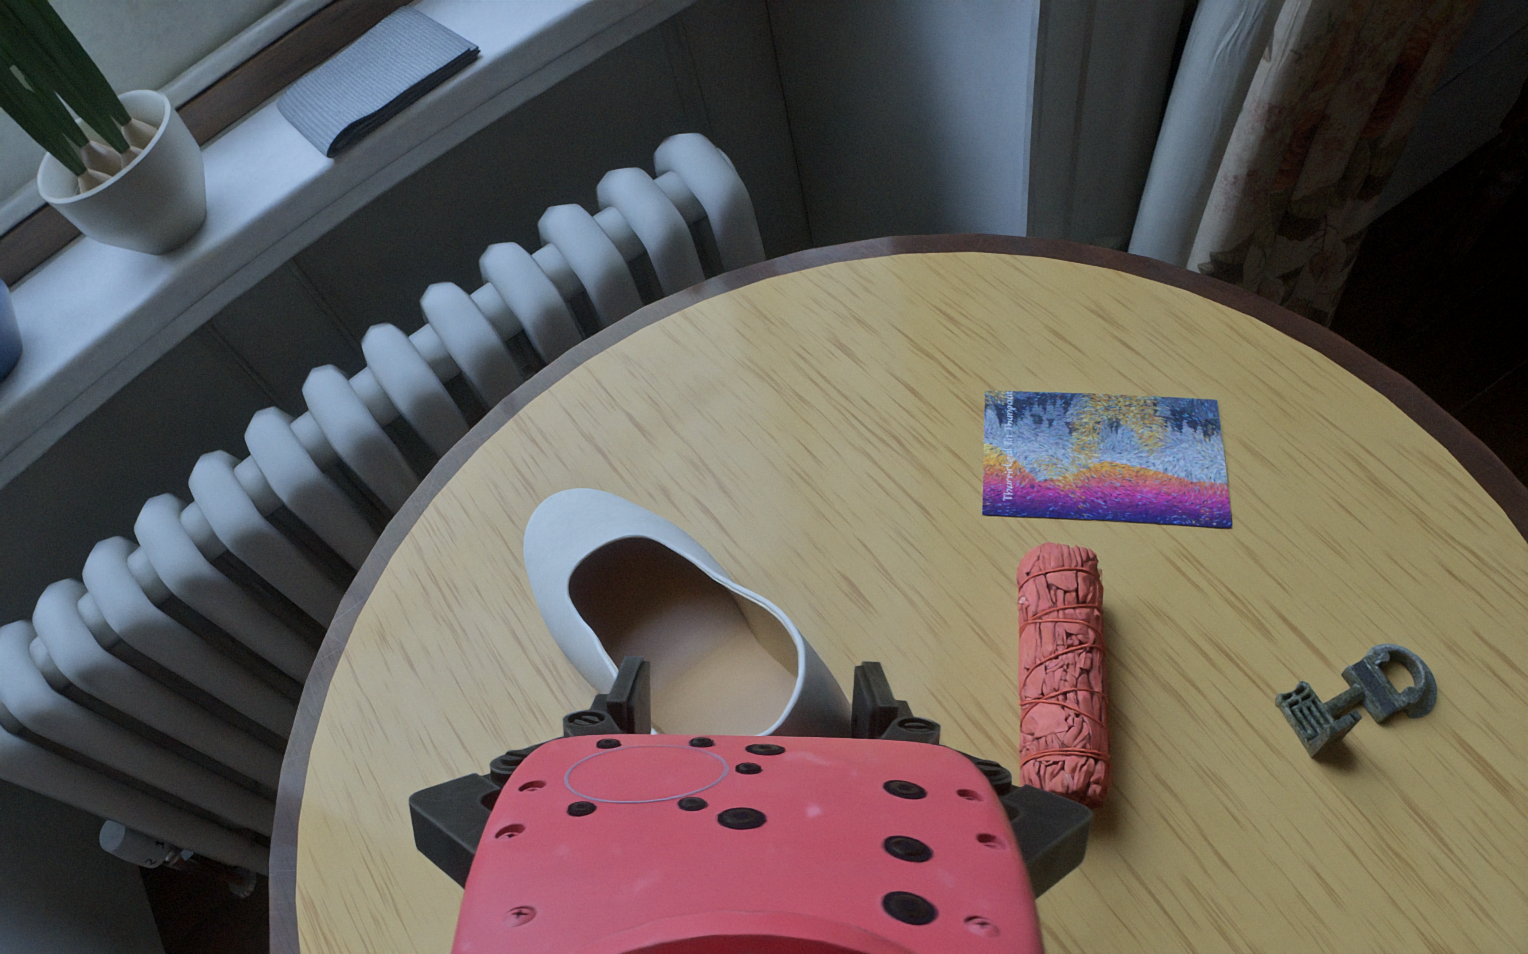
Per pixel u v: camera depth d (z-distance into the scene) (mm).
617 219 702
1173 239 738
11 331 629
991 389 428
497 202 905
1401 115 689
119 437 864
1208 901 332
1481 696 328
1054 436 411
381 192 692
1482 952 300
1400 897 314
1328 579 359
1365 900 317
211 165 680
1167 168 683
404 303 944
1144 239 756
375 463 708
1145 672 366
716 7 835
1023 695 350
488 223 920
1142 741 357
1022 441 413
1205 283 424
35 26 522
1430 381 1004
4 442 649
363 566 483
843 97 869
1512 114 782
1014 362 430
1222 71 595
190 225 634
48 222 676
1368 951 311
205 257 636
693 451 454
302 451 695
